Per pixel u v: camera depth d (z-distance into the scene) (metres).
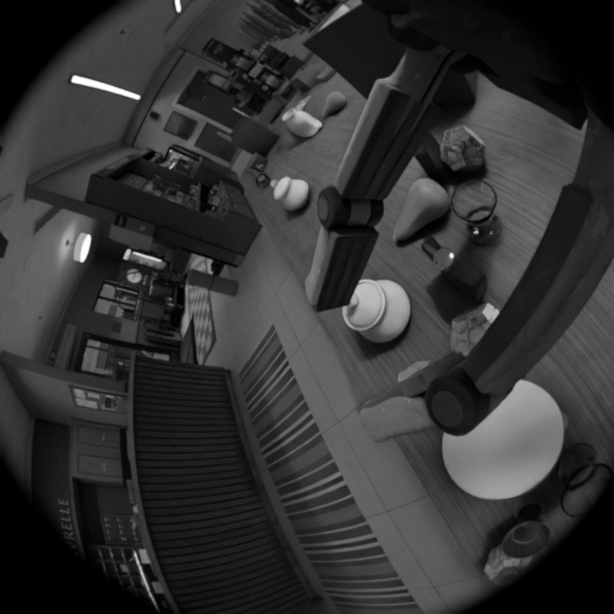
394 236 0.384
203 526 0.995
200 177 3.237
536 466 0.127
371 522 0.883
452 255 0.224
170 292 5.225
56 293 2.665
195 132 4.274
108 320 3.907
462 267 0.225
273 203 0.824
